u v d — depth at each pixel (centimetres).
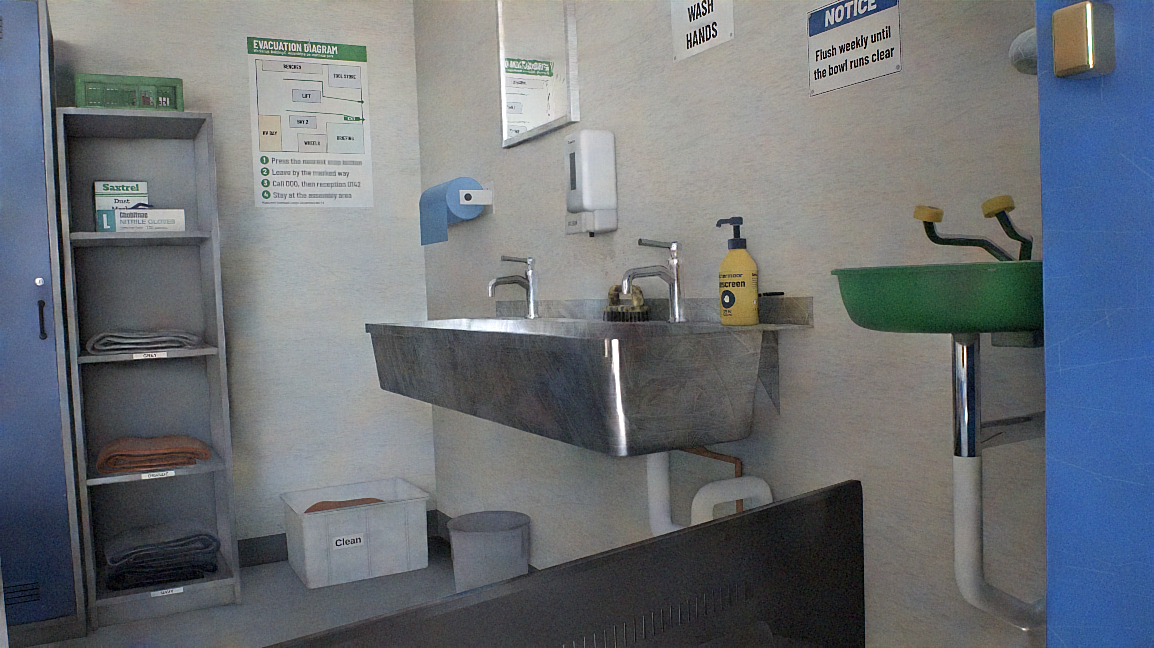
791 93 160.5
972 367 102.4
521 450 273.4
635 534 217.2
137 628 256.6
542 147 249.1
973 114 127.5
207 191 273.9
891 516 145.6
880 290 96.6
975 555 103.5
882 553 147.7
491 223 283.6
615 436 143.0
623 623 110.7
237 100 309.0
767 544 128.0
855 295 100.8
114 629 256.1
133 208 267.3
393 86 335.2
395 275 337.2
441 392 212.3
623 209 213.4
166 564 269.6
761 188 169.3
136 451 265.0
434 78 321.8
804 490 163.7
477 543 248.8
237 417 311.3
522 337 165.4
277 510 318.3
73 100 284.9
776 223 166.2
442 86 315.1
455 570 255.5
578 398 150.7
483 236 289.9
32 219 241.9
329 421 326.6
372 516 296.0
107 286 289.3
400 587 286.4
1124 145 24.9
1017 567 125.3
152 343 266.6
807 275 159.8
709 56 180.8
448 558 315.9
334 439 327.6
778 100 163.7
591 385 145.9
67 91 284.0
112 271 289.9
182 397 300.9
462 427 316.9
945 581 136.6
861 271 97.6
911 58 136.6
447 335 200.6
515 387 173.2
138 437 287.9
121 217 261.3
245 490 313.0
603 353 139.4
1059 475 27.4
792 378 164.9
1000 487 127.2
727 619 122.8
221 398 271.7
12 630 241.1
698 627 119.2
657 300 200.3
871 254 146.3
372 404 334.0
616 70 212.5
